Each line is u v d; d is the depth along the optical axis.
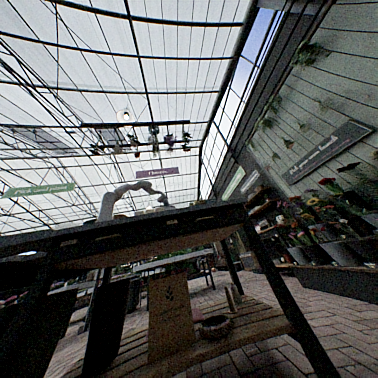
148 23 3.270
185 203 11.878
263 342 0.991
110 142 6.984
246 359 0.883
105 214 0.951
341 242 1.543
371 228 1.657
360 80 1.807
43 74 3.957
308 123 2.185
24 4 3.017
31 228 9.869
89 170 8.231
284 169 2.794
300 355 0.858
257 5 3.191
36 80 4.080
